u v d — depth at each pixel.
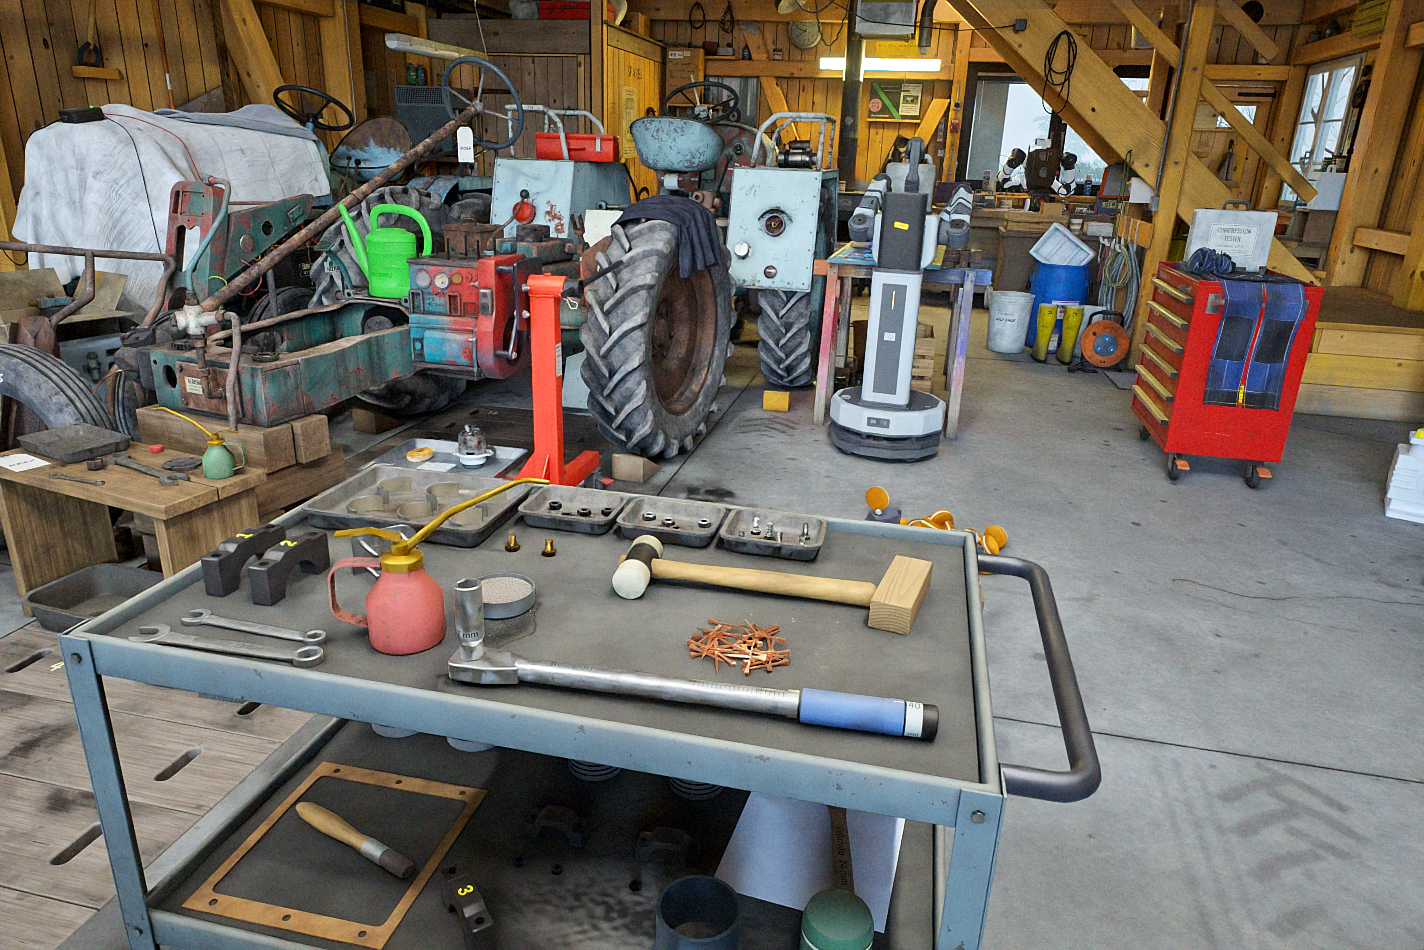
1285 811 1.983
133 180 3.676
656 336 3.921
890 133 9.076
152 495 2.242
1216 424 3.890
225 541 1.044
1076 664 2.533
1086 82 5.775
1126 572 3.113
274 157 4.415
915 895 1.107
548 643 0.956
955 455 4.268
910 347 3.994
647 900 1.085
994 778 0.747
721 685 0.844
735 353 6.228
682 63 8.820
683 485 3.766
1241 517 3.638
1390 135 6.287
